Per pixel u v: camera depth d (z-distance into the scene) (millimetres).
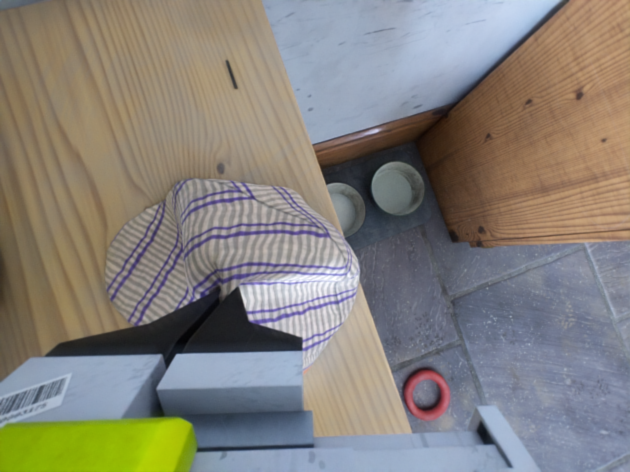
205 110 199
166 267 183
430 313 846
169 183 192
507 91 532
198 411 68
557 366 870
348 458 53
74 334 177
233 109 201
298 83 414
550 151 490
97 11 198
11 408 60
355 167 863
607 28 367
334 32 337
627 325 908
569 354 878
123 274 178
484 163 644
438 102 682
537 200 545
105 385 66
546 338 876
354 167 863
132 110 194
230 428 65
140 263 181
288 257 127
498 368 852
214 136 198
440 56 474
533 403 852
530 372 860
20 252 179
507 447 61
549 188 514
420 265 859
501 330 865
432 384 827
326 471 51
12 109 186
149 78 197
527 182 553
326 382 190
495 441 63
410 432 192
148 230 184
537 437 842
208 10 206
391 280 845
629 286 923
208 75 202
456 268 870
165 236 184
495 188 637
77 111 190
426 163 870
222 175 196
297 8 287
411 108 661
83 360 73
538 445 841
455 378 836
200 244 128
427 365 831
